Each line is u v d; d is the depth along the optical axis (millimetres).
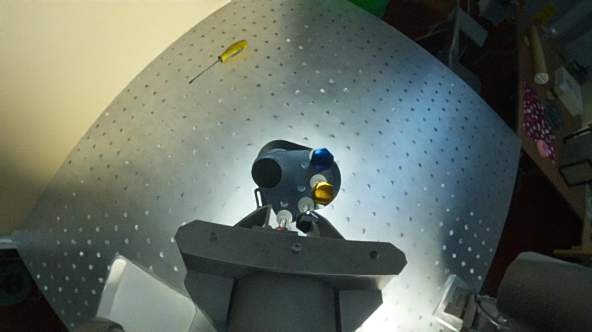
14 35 237
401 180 587
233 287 115
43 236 449
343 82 654
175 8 561
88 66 437
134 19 470
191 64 635
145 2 460
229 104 606
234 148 574
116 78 548
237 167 562
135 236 491
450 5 2180
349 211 554
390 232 547
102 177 521
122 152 545
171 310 451
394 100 655
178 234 97
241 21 699
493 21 2092
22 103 319
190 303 420
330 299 107
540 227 1437
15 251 1023
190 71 628
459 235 557
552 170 736
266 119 601
